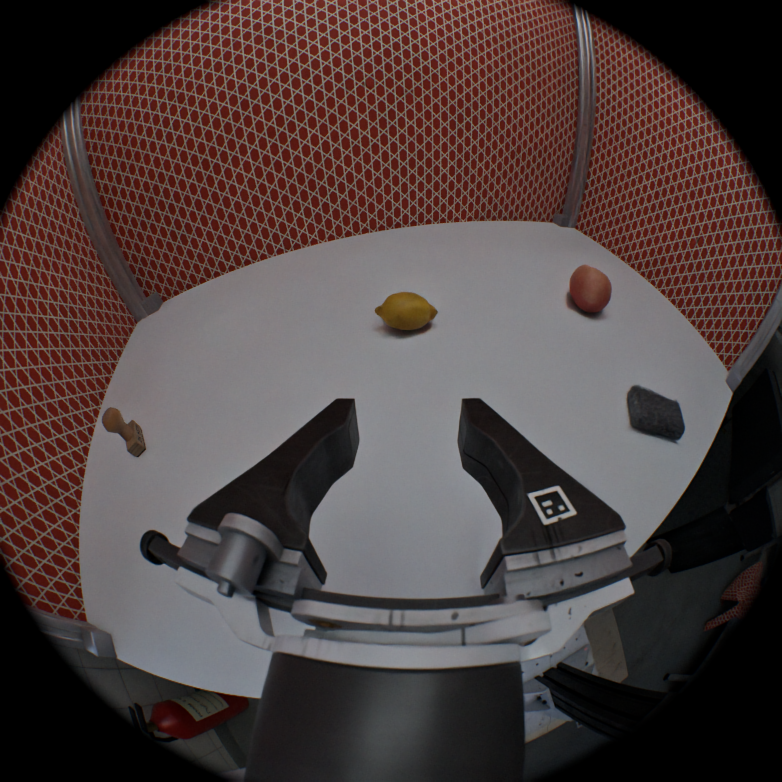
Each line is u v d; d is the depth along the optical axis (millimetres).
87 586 115
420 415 270
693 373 273
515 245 516
